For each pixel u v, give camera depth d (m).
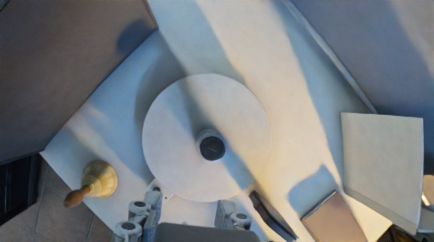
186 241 0.066
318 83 0.545
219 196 0.511
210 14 0.517
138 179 0.538
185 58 0.522
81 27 0.285
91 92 0.503
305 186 0.564
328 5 0.390
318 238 0.561
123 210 0.541
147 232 0.138
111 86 0.517
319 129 0.555
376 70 0.409
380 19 0.314
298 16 0.480
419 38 0.275
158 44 0.516
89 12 0.273
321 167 0.563
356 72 0.469
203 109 0.494
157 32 0.513
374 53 0.381
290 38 0.533
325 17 0.423
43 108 0.369
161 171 0.499
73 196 0.390
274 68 0.536
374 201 0.453
